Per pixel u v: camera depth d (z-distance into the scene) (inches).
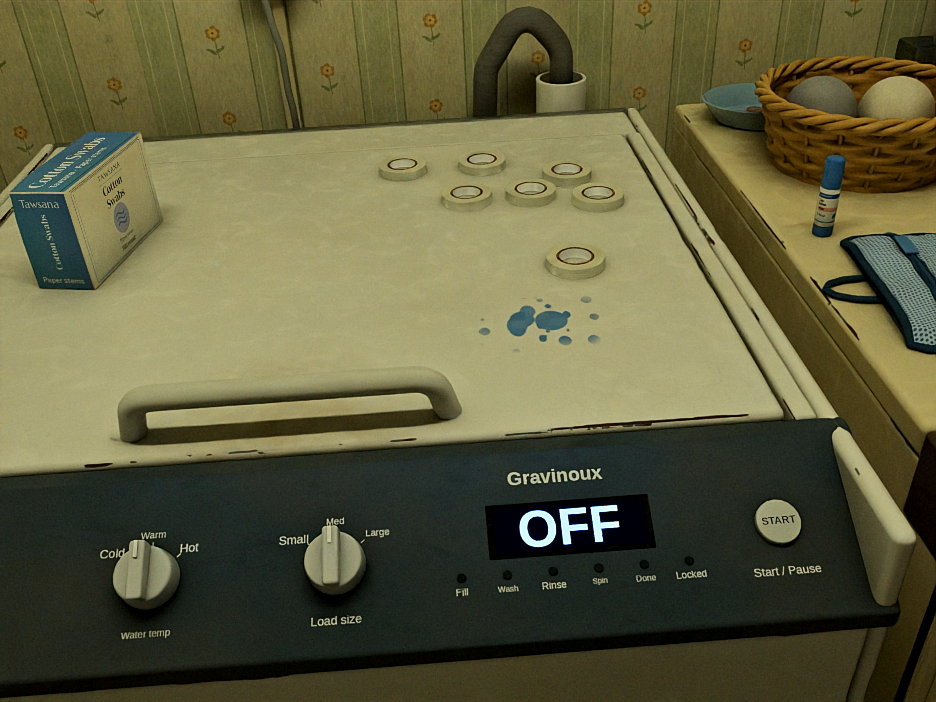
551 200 32.56
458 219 31.70
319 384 21.10
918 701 22.98
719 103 39.72
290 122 44.05
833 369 26.12
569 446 21.25
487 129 39.61
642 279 27.59
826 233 29.47
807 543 20.18
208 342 25.62
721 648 19.82
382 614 19.53
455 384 23.41
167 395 21.00
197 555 20.12
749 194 32.64
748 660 20.13
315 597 19.70
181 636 19.35
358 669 19.48
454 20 42.30
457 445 21.46
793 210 31.35
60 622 19.49
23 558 20.11
